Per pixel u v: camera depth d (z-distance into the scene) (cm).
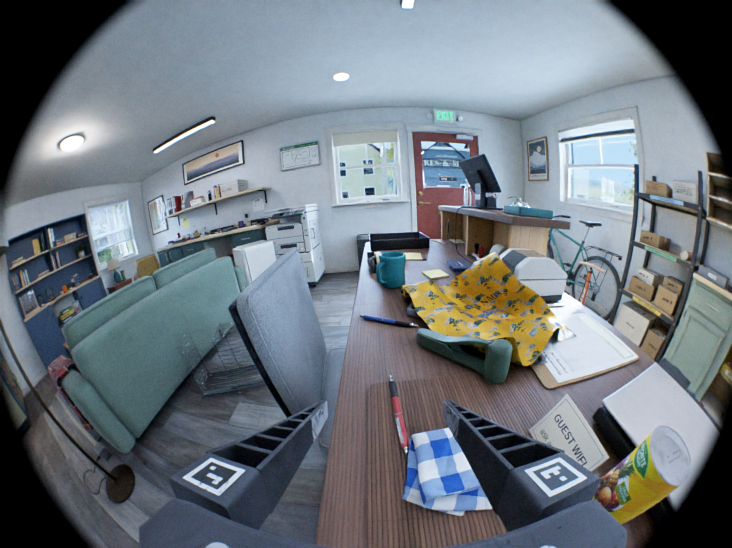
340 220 308.7
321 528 13.6
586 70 61.6
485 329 42.4
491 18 54.5
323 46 102.2
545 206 234.6
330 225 311.7
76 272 145.2
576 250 189.6
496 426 8.6
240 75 114.3
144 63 41.7
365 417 27.8
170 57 52.7
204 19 36.3
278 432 9.3
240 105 169.7
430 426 24.9
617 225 122.0
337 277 316.9
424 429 24.6
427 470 17.4
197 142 226.1
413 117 245.5
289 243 257.5
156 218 297.4
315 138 260.8
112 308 67.6
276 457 6.8
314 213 278.3
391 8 62.1
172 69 65.9
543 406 23.4
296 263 65.0
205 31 47.0
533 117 198.4
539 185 236.6
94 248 180.5
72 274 137.1
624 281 99.0
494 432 8.5
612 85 56.8
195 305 125.7
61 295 106.2
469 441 8.8
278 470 6.7
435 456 18.9
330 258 331.5
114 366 56.8
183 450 73.7
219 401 111.6
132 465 51.3
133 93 61.9
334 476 19.6
